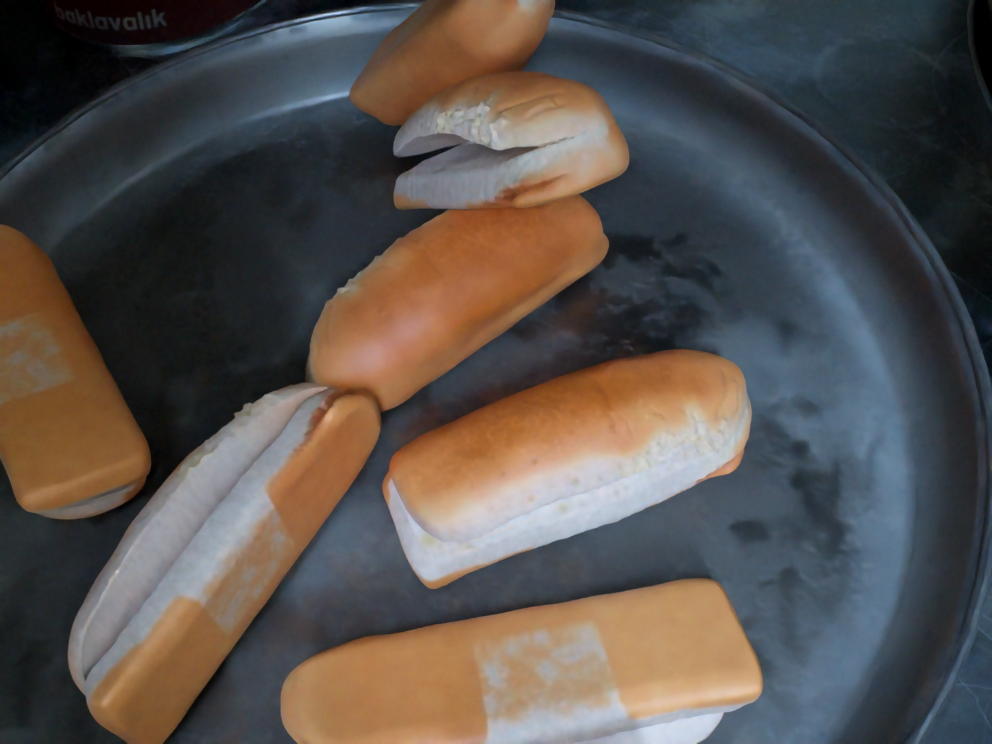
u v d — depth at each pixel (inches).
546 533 13.35
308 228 17.02
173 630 11.23
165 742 12.29
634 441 12.84
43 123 20.78
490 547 13.18
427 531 12.92
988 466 12.57
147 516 12.16
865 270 15.71
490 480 12.60
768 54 21.41
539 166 12.17
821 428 14.63
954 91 20.70
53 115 20.91
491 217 14.81
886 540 13.61
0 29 22.71
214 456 12.56
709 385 13.50
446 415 14.89
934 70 21.08
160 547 12.19
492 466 12.68
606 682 10.87
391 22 18.19
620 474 12.92
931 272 14.48
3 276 14.47
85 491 12.70
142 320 16.01
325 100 18.75
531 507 12.73
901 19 22.07
